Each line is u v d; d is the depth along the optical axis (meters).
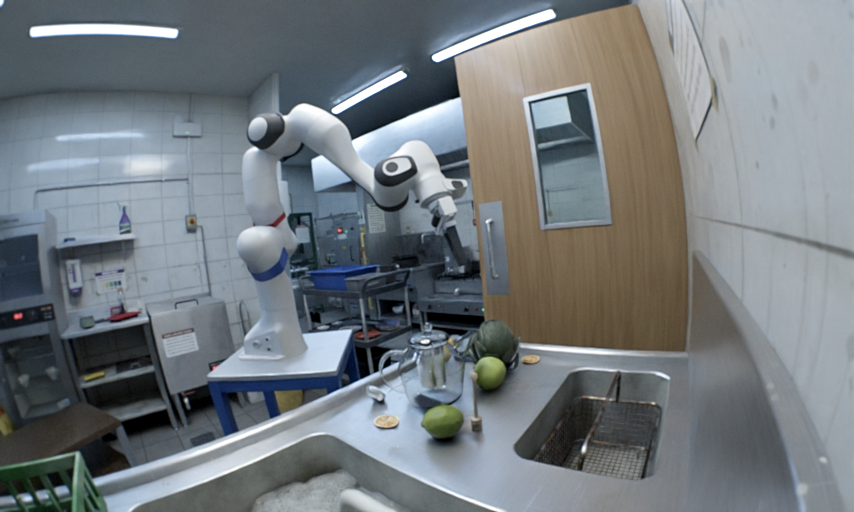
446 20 2.142
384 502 0.449
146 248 2.171
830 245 0.072
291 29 1.949
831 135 0.059
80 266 1.664
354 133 4.733
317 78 2.820
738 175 0.227
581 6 1.901
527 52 1.225
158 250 2.257
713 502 0.138
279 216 0.954
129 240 2.050
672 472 0.310
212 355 2.152
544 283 1.329
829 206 0.070
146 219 2.171
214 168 2.663
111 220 1.919
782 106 0.100
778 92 0.100
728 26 0.141
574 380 0.708
